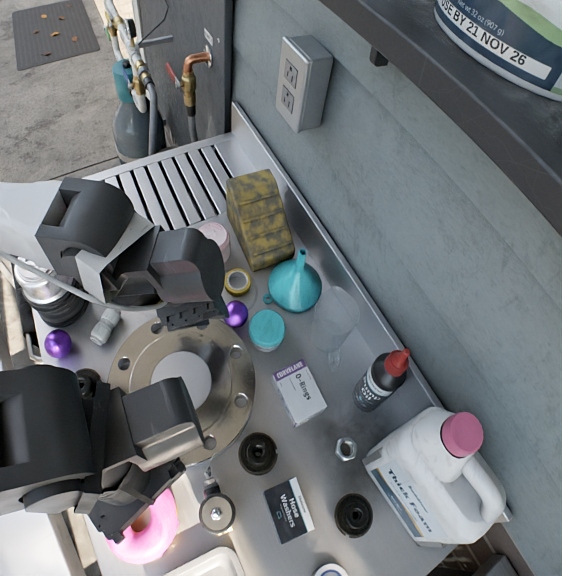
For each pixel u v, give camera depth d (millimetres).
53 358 562
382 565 482
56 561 399
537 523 438
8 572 380
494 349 425
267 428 564
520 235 346
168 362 569
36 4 2794
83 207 313
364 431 582
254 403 581
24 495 187
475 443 367
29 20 2631
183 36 973
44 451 190
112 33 1255
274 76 664
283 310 674
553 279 328
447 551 501
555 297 330
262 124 781
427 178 441
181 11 921
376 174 517
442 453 387
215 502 443
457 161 385
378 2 200
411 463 418
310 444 560
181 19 942
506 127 152
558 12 142
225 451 537
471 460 383
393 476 467
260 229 691
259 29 658
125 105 1276
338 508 501
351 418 591
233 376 576
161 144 1436
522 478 445
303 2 514
